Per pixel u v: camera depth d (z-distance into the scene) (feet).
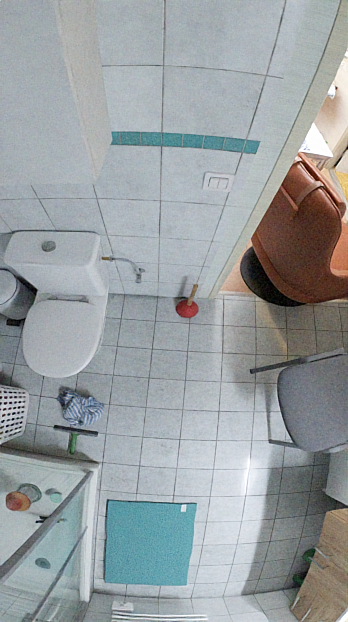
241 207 2.991
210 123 1.908
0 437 3.946
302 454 4.713
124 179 2.652
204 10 0.959
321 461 4.630
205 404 5.164
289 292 4.905
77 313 4.335
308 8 0.797
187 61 1.377
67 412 4.795
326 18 0.839
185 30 1.131
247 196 2.795
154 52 1.319
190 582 3.535
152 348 5.600
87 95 1.353
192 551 3.909
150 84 1.588
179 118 1.886
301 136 1.915
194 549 3.929
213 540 4.013
